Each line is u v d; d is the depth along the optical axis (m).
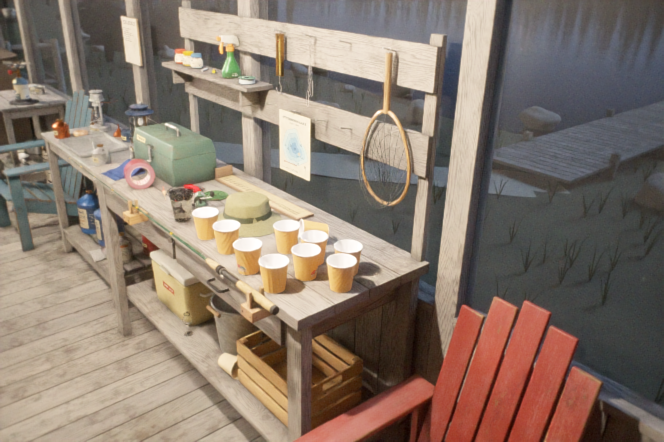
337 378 2.310
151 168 2.451
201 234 2.021
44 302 3.292
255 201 2.108
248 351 2.200
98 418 2.477
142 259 3.413
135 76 3.389
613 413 1.535
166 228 2.039
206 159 2.537
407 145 1.790
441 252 1.870
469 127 1.669
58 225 4.233
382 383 2.282
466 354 1.746
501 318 1.664
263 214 2.111
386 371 2.244
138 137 2.658
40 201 3.839
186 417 2.494
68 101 4.181
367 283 1.785
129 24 3.246
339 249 1.846
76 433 2.397
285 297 1.698
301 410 1.759
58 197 3.694
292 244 1.934
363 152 1.951
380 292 1.795
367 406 1.777
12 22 6.040
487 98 1.623
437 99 1.708
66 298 3.336
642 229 5.630
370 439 2.083
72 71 4.224
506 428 1.637
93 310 3.230
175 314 2.773
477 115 1.638
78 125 4.048
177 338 2.607
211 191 2.247
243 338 2.269
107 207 2.725
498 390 1.661
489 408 1.680
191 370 2.778
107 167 2.709
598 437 1.594
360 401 2.261
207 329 2.676
